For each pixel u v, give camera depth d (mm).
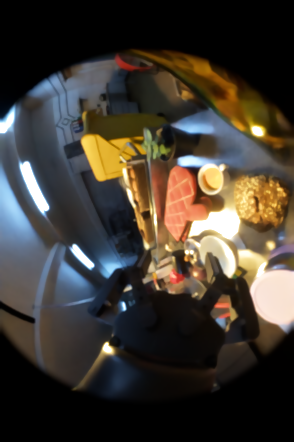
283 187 53
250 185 103
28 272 934
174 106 790
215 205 224
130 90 1243
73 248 2453
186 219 310
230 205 181
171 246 553
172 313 55
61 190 2417
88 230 3578
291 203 50
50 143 1502
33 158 1325
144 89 916
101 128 757
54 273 1434
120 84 1060
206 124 137
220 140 134
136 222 3351
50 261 1489
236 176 142
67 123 1390
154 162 339
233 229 190
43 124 1010
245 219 131
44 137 1289
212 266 86
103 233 3656
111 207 3393
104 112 1606
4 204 635
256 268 137
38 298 843
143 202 593
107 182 2870
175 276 501
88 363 683
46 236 1742
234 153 122
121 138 735
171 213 388
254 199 100
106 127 771
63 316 1190
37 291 937
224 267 179
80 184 2414
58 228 2035
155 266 1430
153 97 937
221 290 59
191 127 176
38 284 1047
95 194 2921
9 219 754
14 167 724
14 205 885
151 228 739
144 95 1053
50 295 1071
